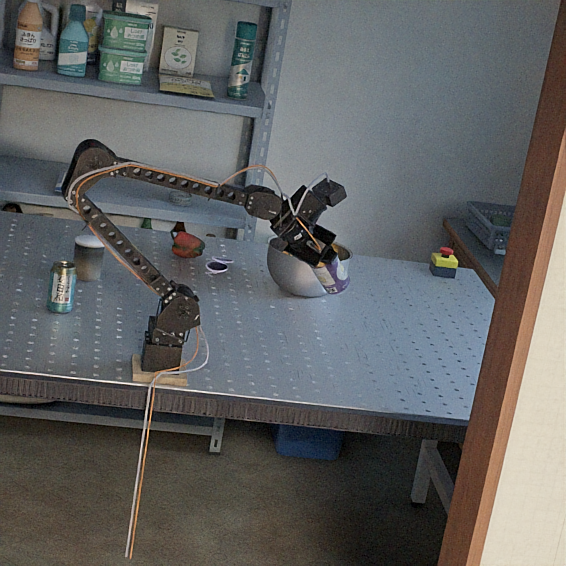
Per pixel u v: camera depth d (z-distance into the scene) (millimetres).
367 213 5100
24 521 4237
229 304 3847
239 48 4497
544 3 4918
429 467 4565
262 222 5069
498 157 5084
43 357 3303
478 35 4930
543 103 2100
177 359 3269
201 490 4604
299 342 3659
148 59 4743
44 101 4845
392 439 5221
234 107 4478
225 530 4379
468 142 5053
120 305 3708
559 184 2026
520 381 2122
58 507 4350
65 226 4269
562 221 2054
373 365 3589
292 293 3991
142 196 4670
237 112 4484
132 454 4770
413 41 4913
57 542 4153
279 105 4936
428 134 5028
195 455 4838
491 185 5116
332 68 4914
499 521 2206
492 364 2199
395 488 4842
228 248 4319
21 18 4411
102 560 4098
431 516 4687
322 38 4876
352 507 4659
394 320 3937
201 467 4760
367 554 4378
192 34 4730
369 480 4868
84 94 4414
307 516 4550
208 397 3244
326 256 3283
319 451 4950
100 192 4636
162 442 4893
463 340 3872
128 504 4438
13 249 3994
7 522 4216
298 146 4992
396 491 4821
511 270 2159
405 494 4811
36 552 4082
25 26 4414
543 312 2098
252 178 4556
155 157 4950
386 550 4421
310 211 3226
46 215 4647
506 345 2143
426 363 3661
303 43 4874
